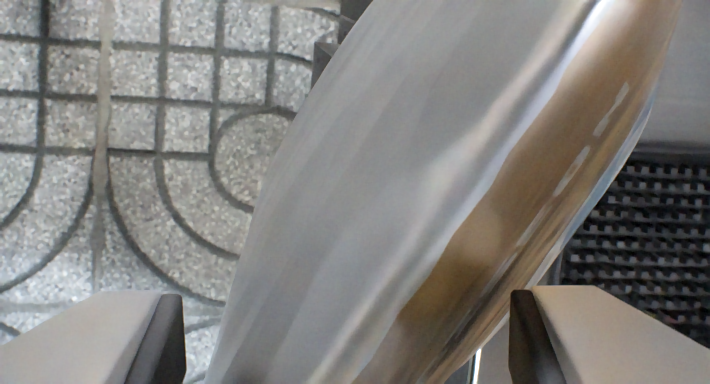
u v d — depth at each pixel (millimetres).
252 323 97
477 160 69
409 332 78
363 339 71
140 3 1329
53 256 1382
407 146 81
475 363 585
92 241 1386
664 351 85
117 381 85
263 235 123
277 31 1363
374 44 132
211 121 1375
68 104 1343
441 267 74
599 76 78
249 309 103
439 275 75
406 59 100
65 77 1335
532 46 70
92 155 1361
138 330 93
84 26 1325
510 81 70
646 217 572
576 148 88
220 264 1419
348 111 114
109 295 102
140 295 102
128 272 1402
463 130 73
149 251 1400
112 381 83
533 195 84
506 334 583
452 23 90
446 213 69
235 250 1418
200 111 1370
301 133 153
